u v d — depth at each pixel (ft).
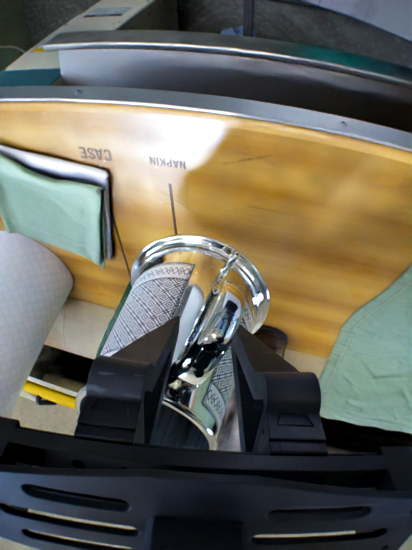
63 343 1.851
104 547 0.383
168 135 0.880
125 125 0.883
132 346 0.541
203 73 1.730
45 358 2.284
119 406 0.426
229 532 0.328
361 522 0.348
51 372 2.150
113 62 1.779
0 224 1.378
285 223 1.015
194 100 0.824
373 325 1.274
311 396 0.443
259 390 0.475
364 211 0.907
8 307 1.273
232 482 0.310
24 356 1.313
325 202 0.921
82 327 1.743
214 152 0.889
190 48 1.531
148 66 1.761
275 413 0.440
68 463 0.374
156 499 0.322
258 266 1.191
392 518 0.348
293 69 1.610
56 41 1.640
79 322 1.737
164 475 0.310
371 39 3.003
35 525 0.358
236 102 0.817
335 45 3.168
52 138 0.966
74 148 0.980
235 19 3.212
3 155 1.035
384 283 1.095
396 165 0.777
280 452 0.394
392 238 0.949
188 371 0.595
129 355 0.514
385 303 1.161
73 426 2.653
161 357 0.536
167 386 0.638
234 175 0.930
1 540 2.163
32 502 0.336
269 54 1.472
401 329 1.248
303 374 0.465
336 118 0.787
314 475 0.379
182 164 0.941
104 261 1.310
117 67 1.796
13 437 0.369
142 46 1.566
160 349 0.543
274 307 1.349
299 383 0.450
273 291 1.275
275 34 3.245
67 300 1.727
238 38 1.553
